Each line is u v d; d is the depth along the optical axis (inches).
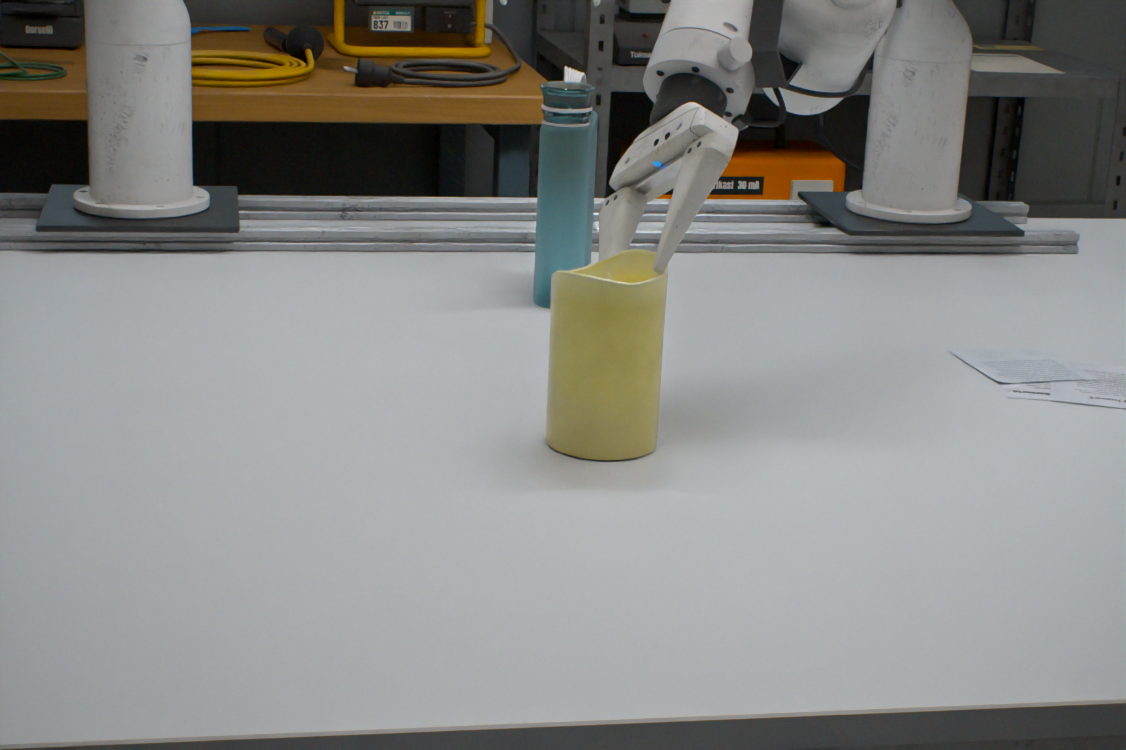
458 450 51.66
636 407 51.14
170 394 55.05
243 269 68.79
